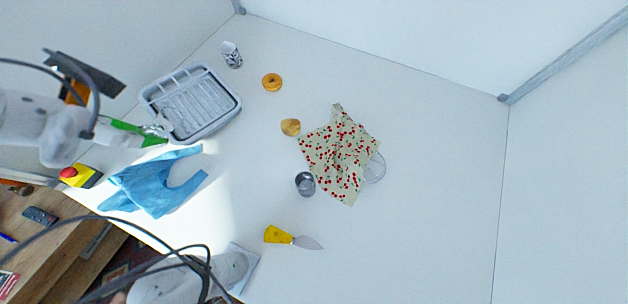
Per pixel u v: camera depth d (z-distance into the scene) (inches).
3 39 20.94
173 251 11.08
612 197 17.39
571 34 25.95
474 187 29.84
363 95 36.70
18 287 32.75
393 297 23.99
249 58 40.08
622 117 19.15
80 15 25.05
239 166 30.53
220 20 43.24
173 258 14.81
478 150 32.43
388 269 25.20
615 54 22.25
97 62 28.20
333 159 29.84
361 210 28.15
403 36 35.37
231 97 33.21
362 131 32.76
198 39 40.43
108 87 11.59
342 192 28.95
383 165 30.58
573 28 25.41
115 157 30.76
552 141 25.16
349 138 31.33
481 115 35.33
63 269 38.30
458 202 28.87
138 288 12.71
